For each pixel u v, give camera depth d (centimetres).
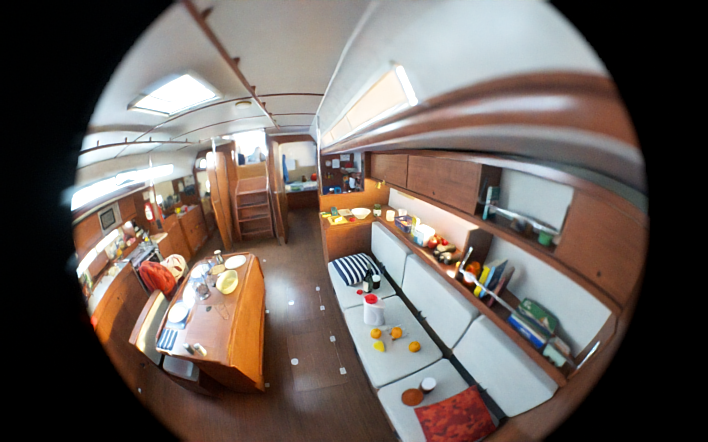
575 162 29.9
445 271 96.1
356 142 117.6
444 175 104.1
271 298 183.3
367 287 139.3
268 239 324.6
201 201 285.1
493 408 39.5
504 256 83.4
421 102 47.2
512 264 76.9
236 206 285.0
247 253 145.9
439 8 16.7
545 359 26.9
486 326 60.4
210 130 151.6
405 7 20.9
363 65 58.6
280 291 196.3
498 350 49.2
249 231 302.1
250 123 176.8
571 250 33.9
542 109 14.7
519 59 13.9
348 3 22.5
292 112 158.1
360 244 192.7
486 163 72.8
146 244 112.0
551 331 33.6
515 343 45.4
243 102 97.1
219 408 45.2
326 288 207.4
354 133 120.6
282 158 411.4
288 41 40.4
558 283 44.7
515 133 23.7
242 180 305.5
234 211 303.0
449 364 75.4
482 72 24.2
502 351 46.9
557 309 41.0
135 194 105.4
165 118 60.8
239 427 36.9
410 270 122.9
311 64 63.4
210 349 53.4
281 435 44.2
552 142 22.6
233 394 65.1
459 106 33.0
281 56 51.0
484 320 63.9
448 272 99.5
